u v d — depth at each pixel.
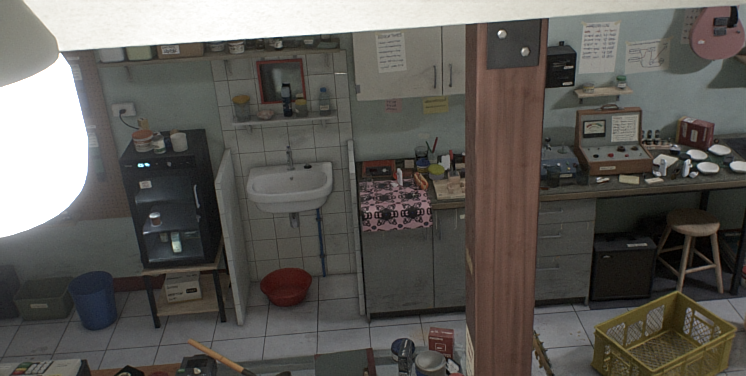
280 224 4.647
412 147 4.475
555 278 4.272
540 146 1.205
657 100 4.437
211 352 2.665
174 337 4.350
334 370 2.641
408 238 4.094
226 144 4.384
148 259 4.235
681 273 4.320
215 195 4.455
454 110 4.385
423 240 4.106
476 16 1.052
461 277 4.231
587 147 4.284
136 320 4.519
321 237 4.686
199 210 4.114
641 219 4.748
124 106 4.214
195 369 2.566
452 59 3.920
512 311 1.349
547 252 4.190
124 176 3.996
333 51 3.965
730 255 4.636
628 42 4.264
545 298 4.331
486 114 1.174
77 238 4.611
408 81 3.959
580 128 4.251
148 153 4.016
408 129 4.421
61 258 4.667
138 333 4.404
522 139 1.197
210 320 4.476
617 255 4.284
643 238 4.356
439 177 4.190
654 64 4.334
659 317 4.274
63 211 4.370
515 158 1.212
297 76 4.211
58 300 4.495
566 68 4.149
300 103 4.204
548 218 4.091
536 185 1.237
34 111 0.361
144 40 1.039
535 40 1.121
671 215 4.399
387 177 4.274
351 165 4.096
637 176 4.118
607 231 4.826
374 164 4.410
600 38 4.244
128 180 4.007
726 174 4.083
